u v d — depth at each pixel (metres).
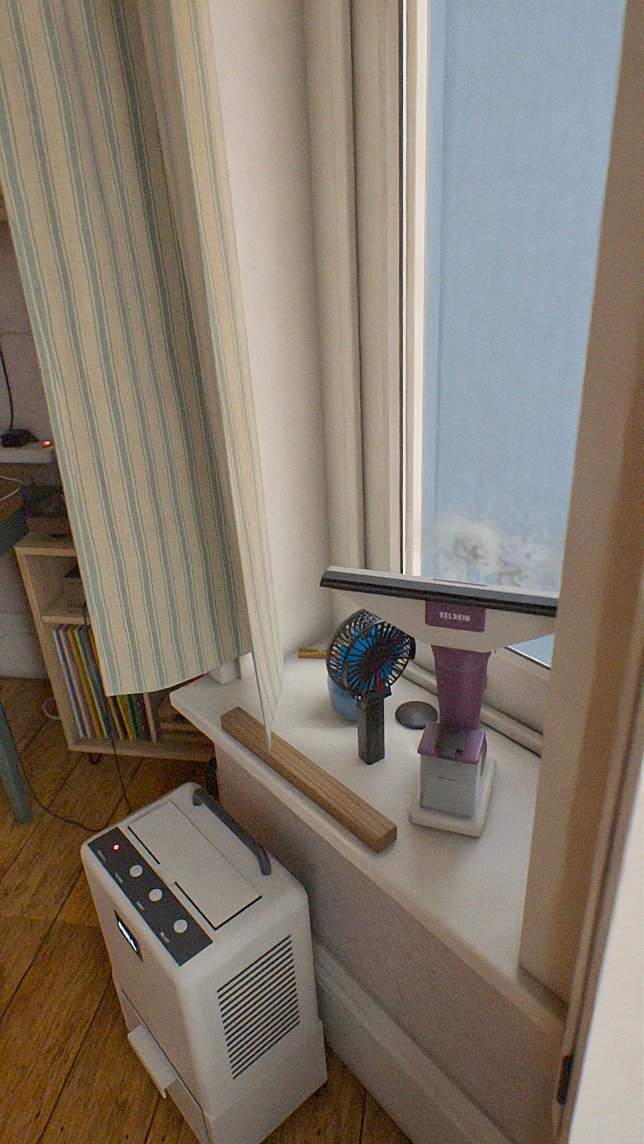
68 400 0.835
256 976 1.013
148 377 0.859
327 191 0.908
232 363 0.801
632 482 0.451
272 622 0.982
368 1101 1.231
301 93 0.876
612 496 0.465
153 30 0.609
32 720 2.147
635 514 0.457
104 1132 1.210
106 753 2.008
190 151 0.630
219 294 0.764
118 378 0.826
